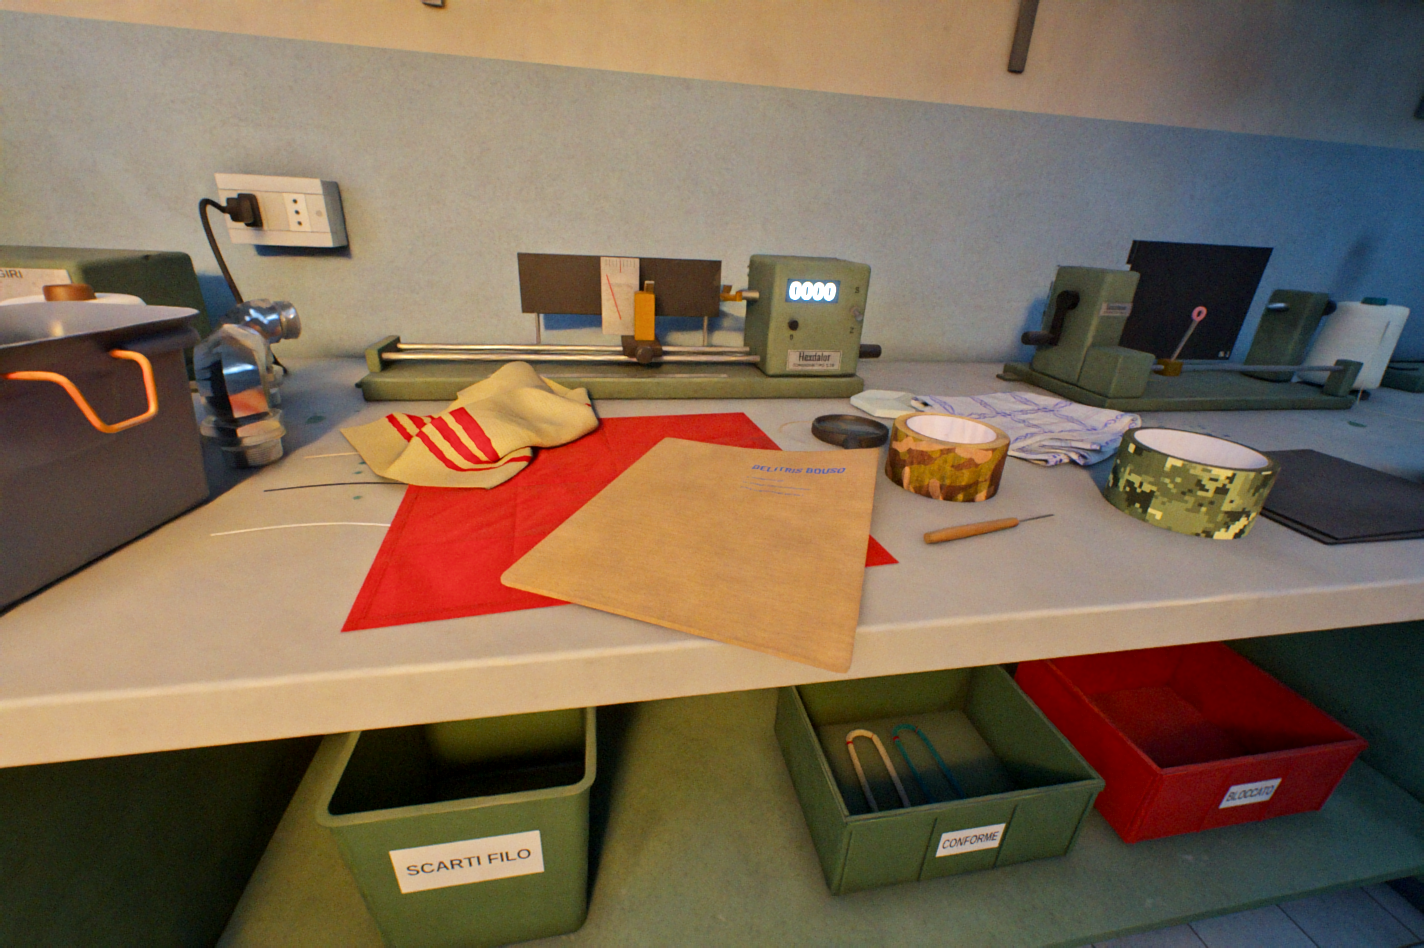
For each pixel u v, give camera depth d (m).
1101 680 1.207
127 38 0.691
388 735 0.780
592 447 0.574
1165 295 0.855
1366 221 1.108
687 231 0.891
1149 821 0.905
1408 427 0.792
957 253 0.984
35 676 0.273
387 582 0.353
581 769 0.998
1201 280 0.856
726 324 0.959
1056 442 0.614
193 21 0.695
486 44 0.755
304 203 0.742
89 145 0.723
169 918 0.713
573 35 0.768
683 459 0.546
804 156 0.880
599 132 0.818
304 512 0.429
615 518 0.433
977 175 0.939
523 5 0.747
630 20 0.773
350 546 0.390
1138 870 0.892
